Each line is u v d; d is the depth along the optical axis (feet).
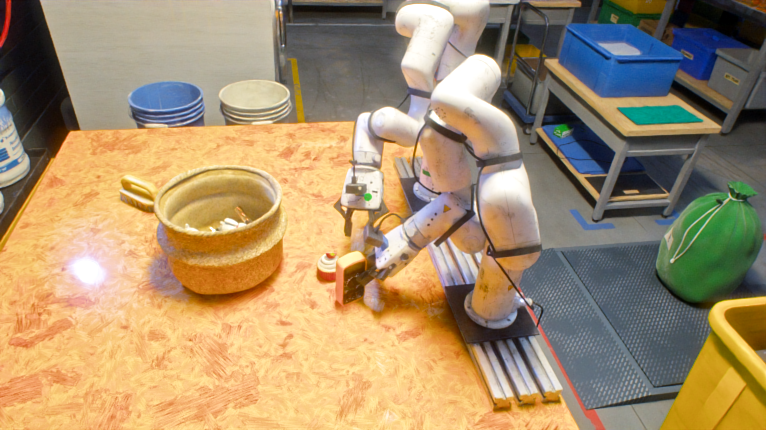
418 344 3.989
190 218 4.620
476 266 4.672
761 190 11.385
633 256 9.031
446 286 4.298
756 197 11.141
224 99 7.592
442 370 3.810
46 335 3.851
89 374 3.609
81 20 7.480
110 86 8.104
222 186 4.621
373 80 15.015
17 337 3.822
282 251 4.754
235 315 4.113
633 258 8.987
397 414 3.503
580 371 7.162
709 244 7.560
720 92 13.818
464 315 4.052
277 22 8.187
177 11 7.628
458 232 3.795
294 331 4.019
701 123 9.168
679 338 7.584
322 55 16.379
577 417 6.638
